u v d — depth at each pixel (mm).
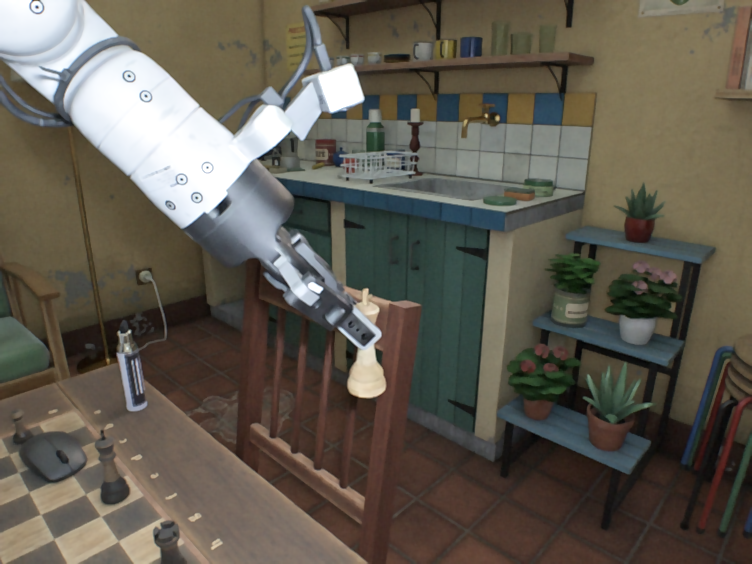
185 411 2121
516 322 1696
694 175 1619
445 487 1700
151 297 2834
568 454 1861
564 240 1836
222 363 2529
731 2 1441
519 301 1678
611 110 1753
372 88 2483
